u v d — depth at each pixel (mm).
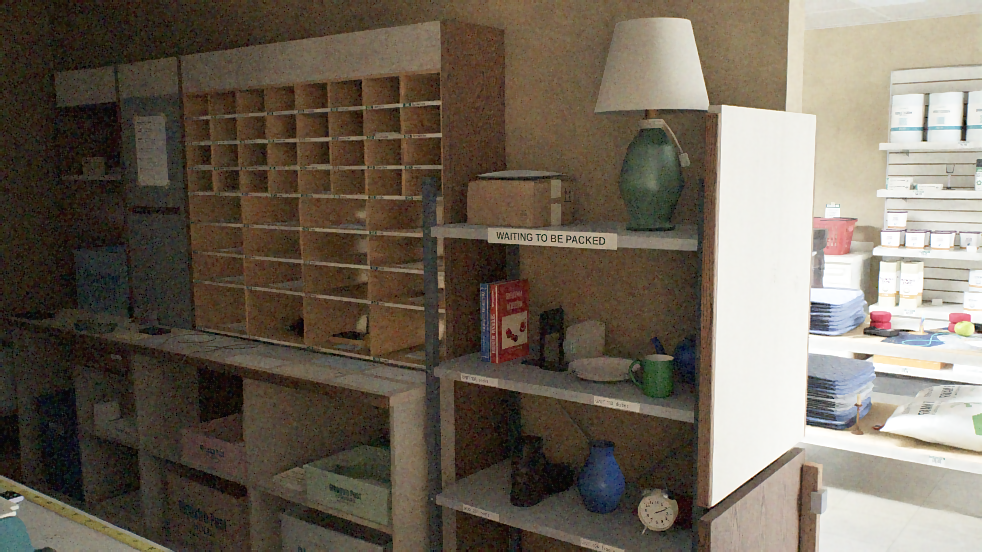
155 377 3480
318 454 3278
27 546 1125
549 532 2427
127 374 3411
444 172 2720
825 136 6336
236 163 3496
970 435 3859
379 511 2688
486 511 2555
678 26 2218
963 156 5805
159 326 3717
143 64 3618
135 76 3661
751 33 2386
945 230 5849
